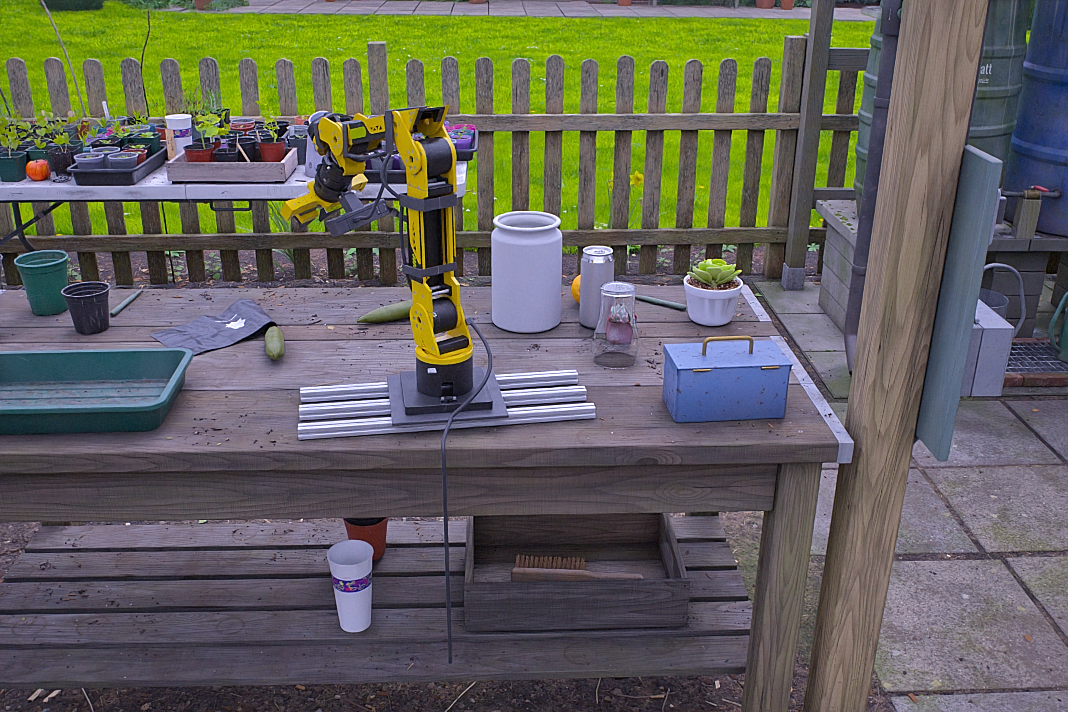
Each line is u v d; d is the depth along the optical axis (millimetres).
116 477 1659
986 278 4106
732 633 2075
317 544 2335
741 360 1703
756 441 1657
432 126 1620
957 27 1420
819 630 1900
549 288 2042
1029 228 3926
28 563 2248
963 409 3601
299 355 1954
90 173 3343
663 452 1648
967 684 2309
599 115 4473
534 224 2104
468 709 2225
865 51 4317
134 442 1630
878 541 1755
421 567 2256
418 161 1567
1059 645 2435
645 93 9504
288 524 2407
